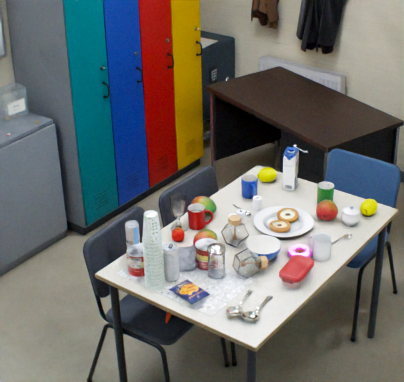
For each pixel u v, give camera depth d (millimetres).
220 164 5765
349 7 5180
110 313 3501
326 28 5180
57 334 4093
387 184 3986
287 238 3473
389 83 5222
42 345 4015
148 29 4849
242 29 5803
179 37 5117
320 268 3262
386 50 5137
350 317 4158
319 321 4138
